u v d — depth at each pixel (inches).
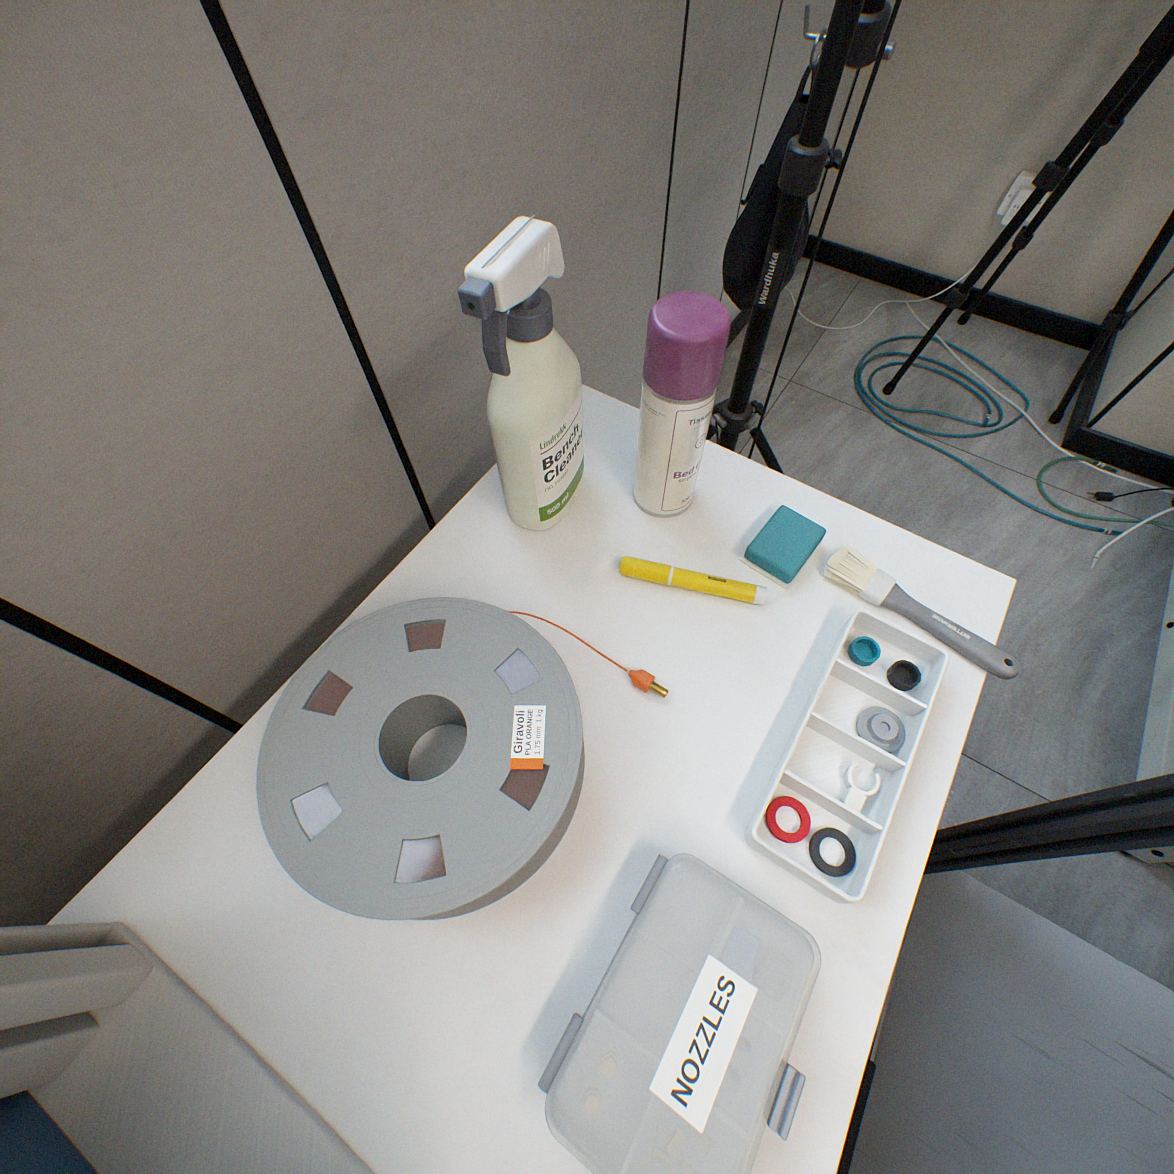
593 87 26.19
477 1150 12.56
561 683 15.06
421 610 16.07
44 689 18.09
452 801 13.57
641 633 18.67
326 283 19.60
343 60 16.84
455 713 15.99
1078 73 50.51
